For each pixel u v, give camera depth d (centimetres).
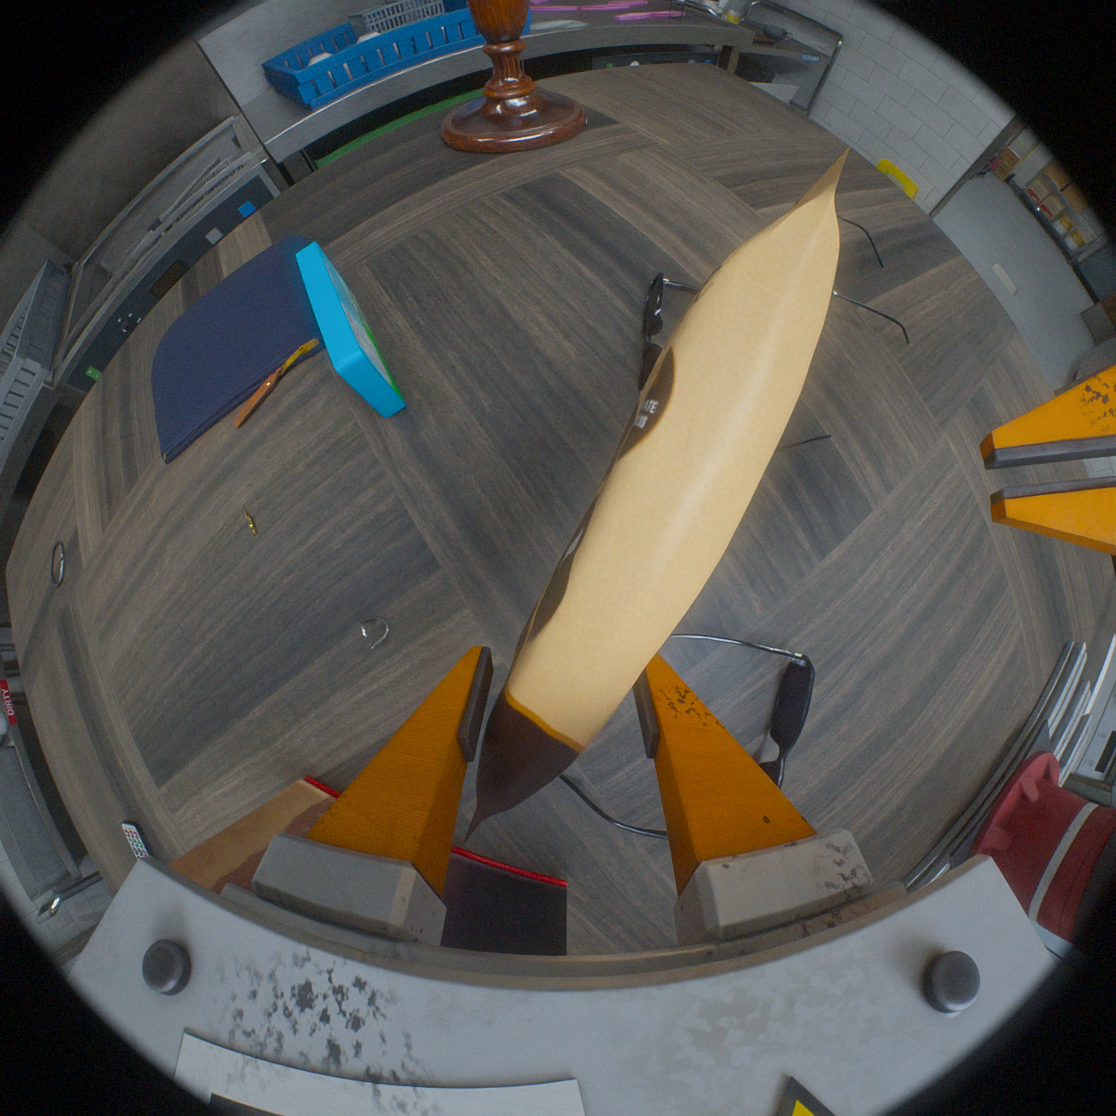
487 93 23.9
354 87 32.5
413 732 7.2
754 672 24.5
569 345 26.7
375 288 27.8
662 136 29.0
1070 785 34.1
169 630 26.1
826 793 23.4
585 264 27.3
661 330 26.6
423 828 5.1
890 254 27.1
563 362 26.6
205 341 25.6
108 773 25.2
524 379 26.5
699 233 27.4
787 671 23.8
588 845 23.9
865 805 23.1
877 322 26.3
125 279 32.9
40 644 27.0
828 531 25.0
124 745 25.4
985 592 24.0
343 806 5.3
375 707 25.1
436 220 28.3
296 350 26.7
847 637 24.4
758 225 27.4
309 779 24.5
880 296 26.6
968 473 24.9
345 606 25.7
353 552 26.0
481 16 13.5
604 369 26.4
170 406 26.1
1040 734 18.8
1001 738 22.5
